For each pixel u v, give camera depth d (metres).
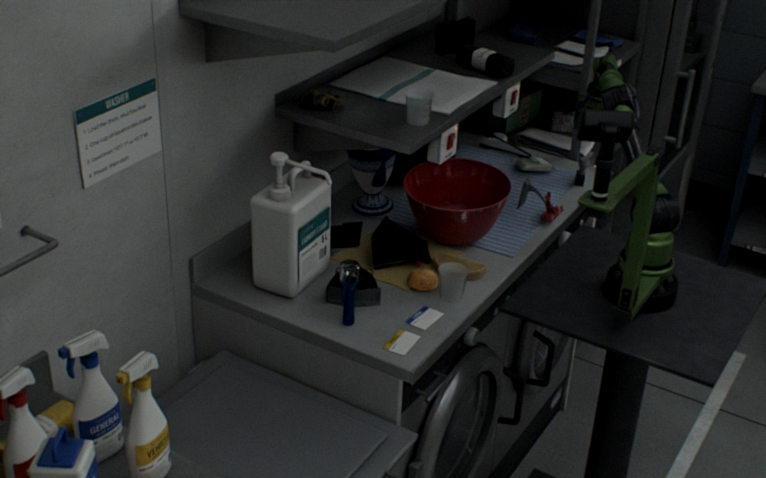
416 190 2.687
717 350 2.218
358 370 2.226
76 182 2.000
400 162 2.925
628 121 1.761
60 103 1.905
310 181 2.370
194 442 2.113
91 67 1.947
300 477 2.031
